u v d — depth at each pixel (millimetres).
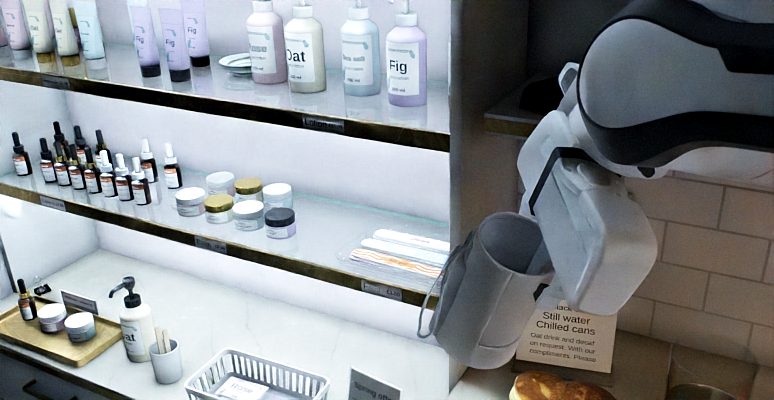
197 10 1364
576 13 1125
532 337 1185
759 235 1110
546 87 988
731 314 1180
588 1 1109
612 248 536
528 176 678
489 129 1012
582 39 1136
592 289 550
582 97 437
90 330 1559
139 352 1479
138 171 1463
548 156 657
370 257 1236
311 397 1353
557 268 596
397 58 1106
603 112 419
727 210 1119
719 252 1150
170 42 1287
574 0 1119
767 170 442
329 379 1316
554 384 1084
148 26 1304
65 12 1395
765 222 1099
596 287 549
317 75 1213
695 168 434
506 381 1173
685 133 382
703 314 1203
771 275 1125
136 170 1461
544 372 1112
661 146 398
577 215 591
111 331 1588
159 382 1430
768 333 1164
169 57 1296
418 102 1137
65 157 1572
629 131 407
